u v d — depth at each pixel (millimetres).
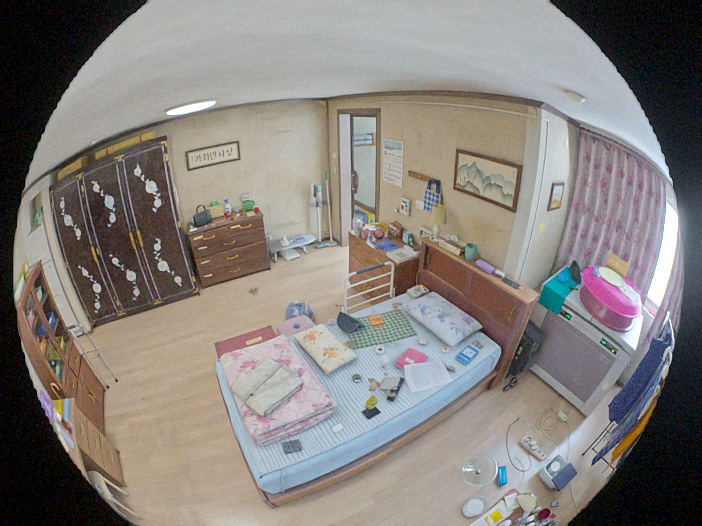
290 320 2828
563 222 2266
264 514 1338
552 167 1720
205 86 1191
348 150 3918
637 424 652
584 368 1731
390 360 1930
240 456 1736
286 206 4241
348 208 4362
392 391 1677
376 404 1522
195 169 3307
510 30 361
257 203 3989
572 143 1806
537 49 414
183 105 1684
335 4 373
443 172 2408
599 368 1579
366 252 3062
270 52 745
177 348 2672
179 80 844
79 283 2432
